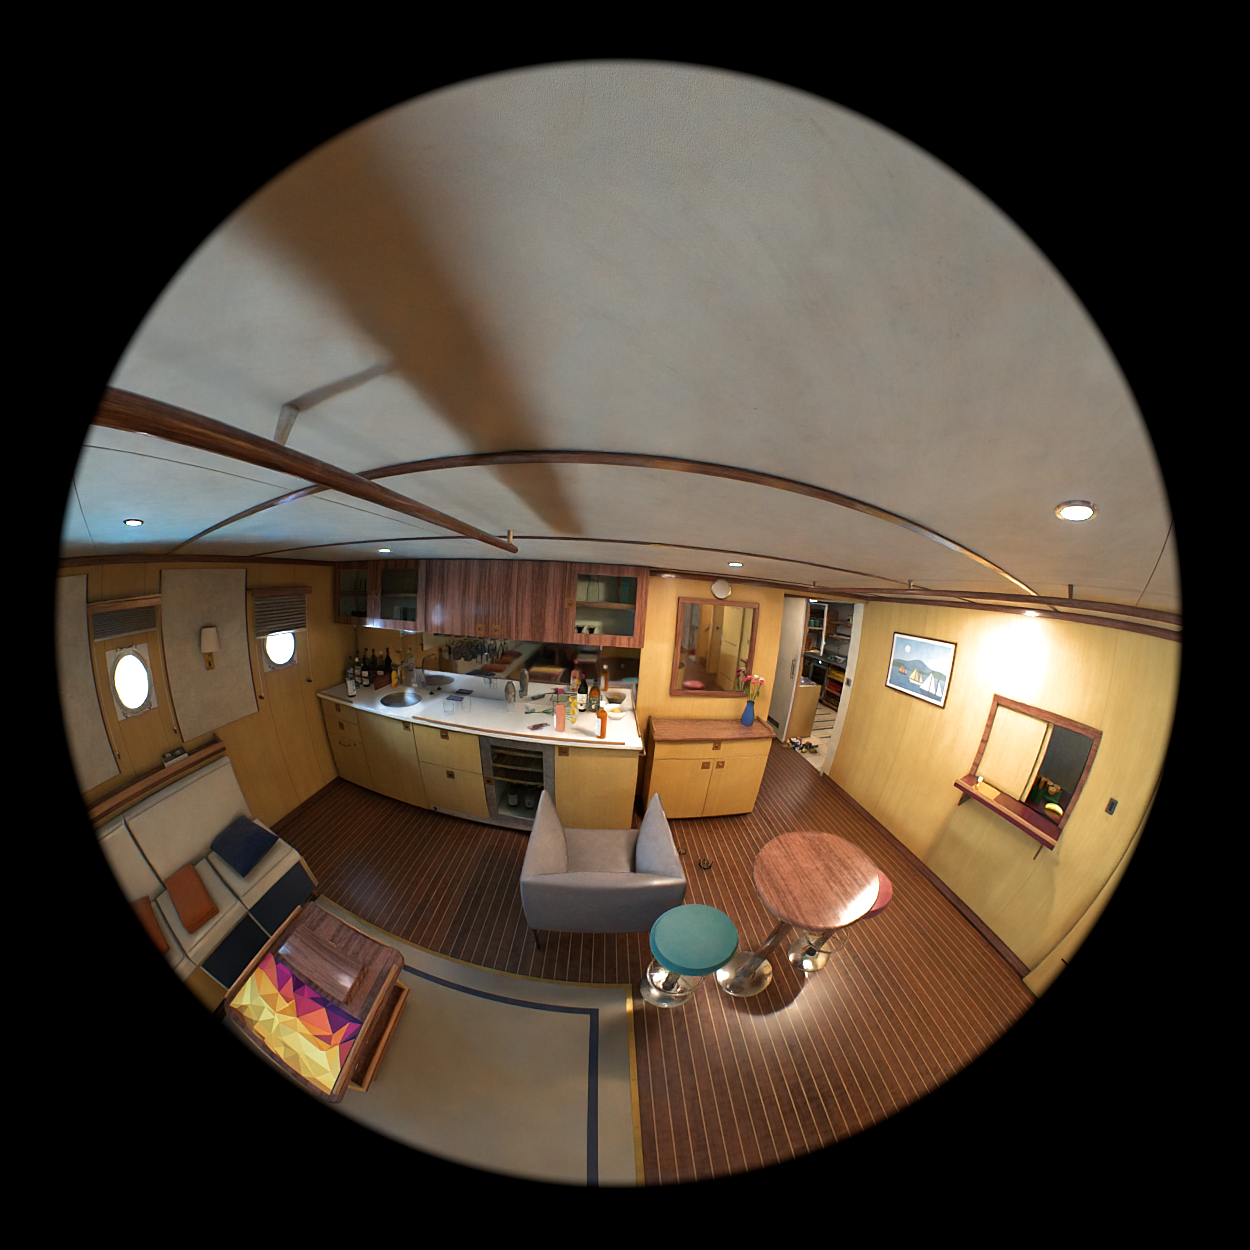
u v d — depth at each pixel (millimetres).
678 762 2147
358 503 512
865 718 2263
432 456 347
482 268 82
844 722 2563
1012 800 532
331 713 1808
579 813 1911
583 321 140
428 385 190
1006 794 608
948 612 1418
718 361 170
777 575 1749
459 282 88
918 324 59
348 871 1055
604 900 936
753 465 350
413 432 271
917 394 118
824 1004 430
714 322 130
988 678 1001
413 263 61
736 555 1164
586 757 1863
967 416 101
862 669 2407
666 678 2414
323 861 1011
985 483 163
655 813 1458
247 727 977
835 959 699
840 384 153
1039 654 586
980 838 667
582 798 1898
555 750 1855
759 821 2165
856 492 347
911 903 817
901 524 397
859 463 265
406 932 836
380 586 1977
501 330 141
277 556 1233
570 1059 333
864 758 2158
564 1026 526
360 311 79
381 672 2266
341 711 1807
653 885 955
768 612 2378
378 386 169
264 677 1206
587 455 363
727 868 1669
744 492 457
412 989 492
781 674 3942
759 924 1133
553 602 2017
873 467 261
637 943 1092
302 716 1567
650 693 2424
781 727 3753
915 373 100
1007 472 118
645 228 63
